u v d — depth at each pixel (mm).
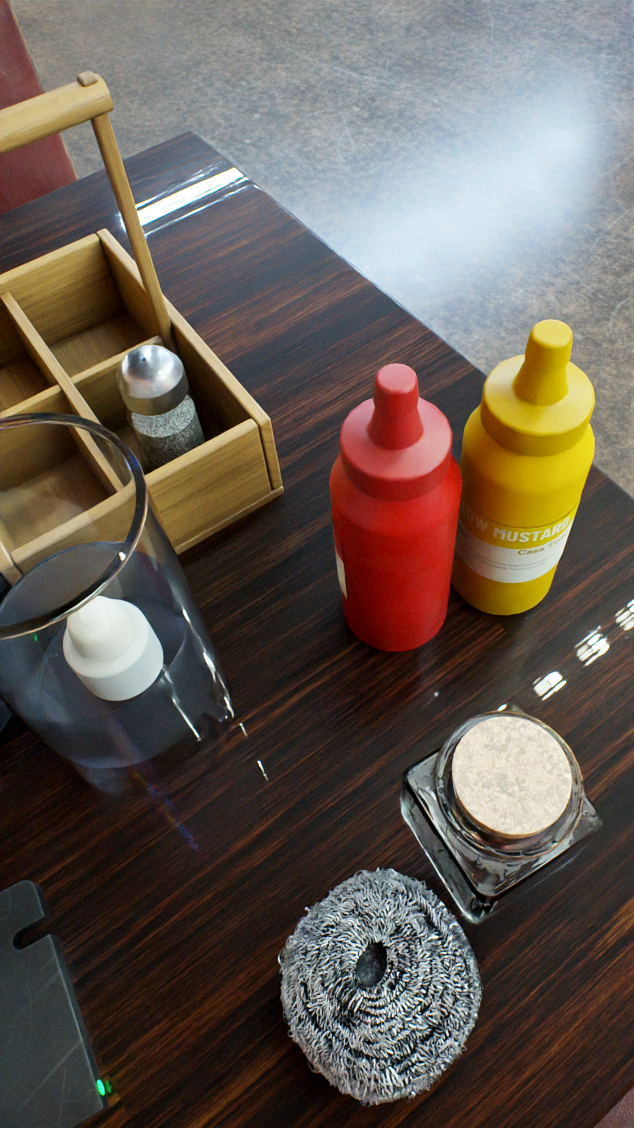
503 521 366
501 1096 325
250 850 383
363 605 397
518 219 1820
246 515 489
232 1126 325
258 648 440
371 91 2146
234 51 2302
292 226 639
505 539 376
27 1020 341
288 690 426
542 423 323
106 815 395
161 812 395
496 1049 334
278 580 463
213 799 397
